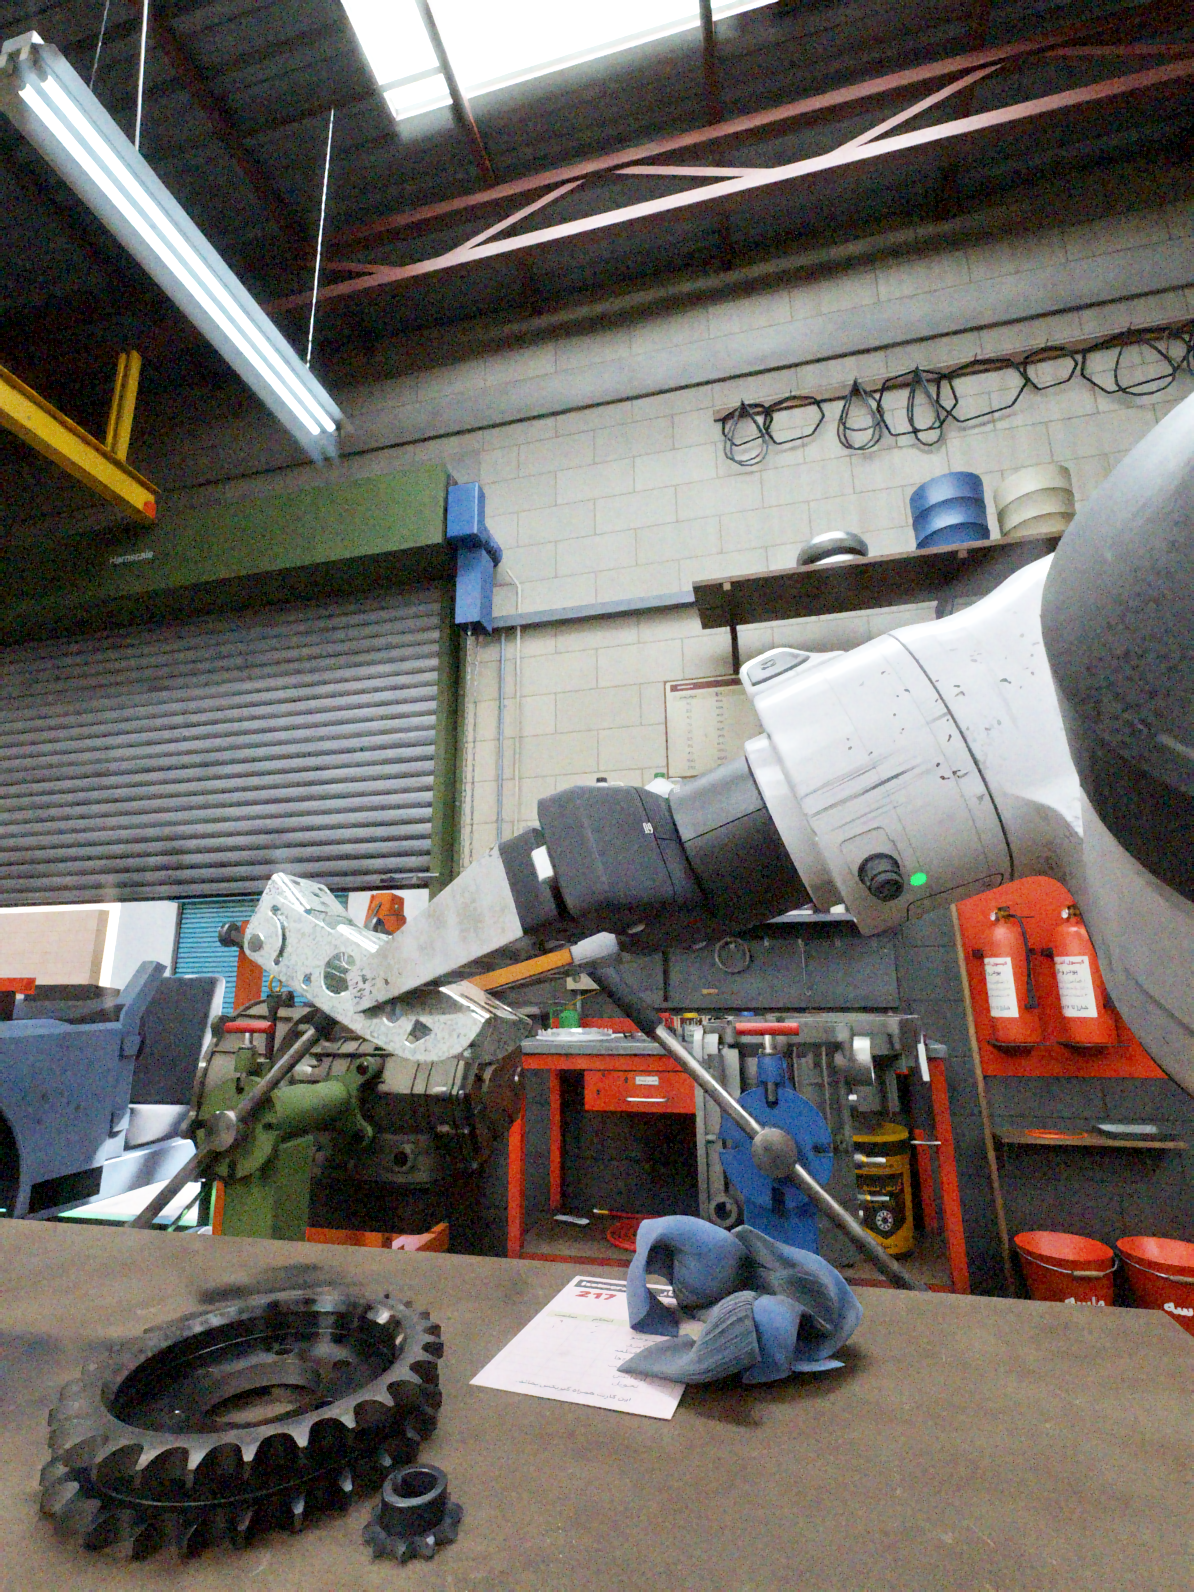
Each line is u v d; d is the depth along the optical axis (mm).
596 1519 393
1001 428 3215
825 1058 1060
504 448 3847
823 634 3201
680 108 3120
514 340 3994
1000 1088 2659
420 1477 402
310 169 3323
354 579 3624
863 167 2919
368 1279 718
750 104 3094
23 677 4217
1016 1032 2541
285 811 3579
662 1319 610
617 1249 2452
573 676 3450
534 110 3107
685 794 247
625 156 3190
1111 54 2751
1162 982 150
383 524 3434
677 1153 2874
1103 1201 2511
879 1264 740
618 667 3404
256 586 3677
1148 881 131
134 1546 367
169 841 3722
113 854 3778
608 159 3210
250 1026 1001
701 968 2979
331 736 3618
